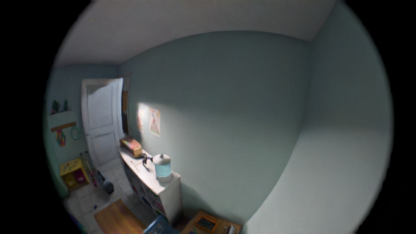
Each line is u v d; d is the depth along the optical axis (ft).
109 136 4.884
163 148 3.269
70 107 1.764
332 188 0.432
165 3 0.848
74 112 2.154
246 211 2.451
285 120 1.765
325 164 0.691
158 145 3.367
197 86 2.362
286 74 1.602
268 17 1.068
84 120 2.823
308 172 0.978
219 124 2.309
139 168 2.791
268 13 0.965
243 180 2.313
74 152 2.100
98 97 3.615
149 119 3.341
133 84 3.621
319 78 1.084
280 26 1.188
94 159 3.555
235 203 2.540
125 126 10.192
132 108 3.879
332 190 0.419
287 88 1.648
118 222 1.880
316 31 0.795
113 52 2.375
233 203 2.568
